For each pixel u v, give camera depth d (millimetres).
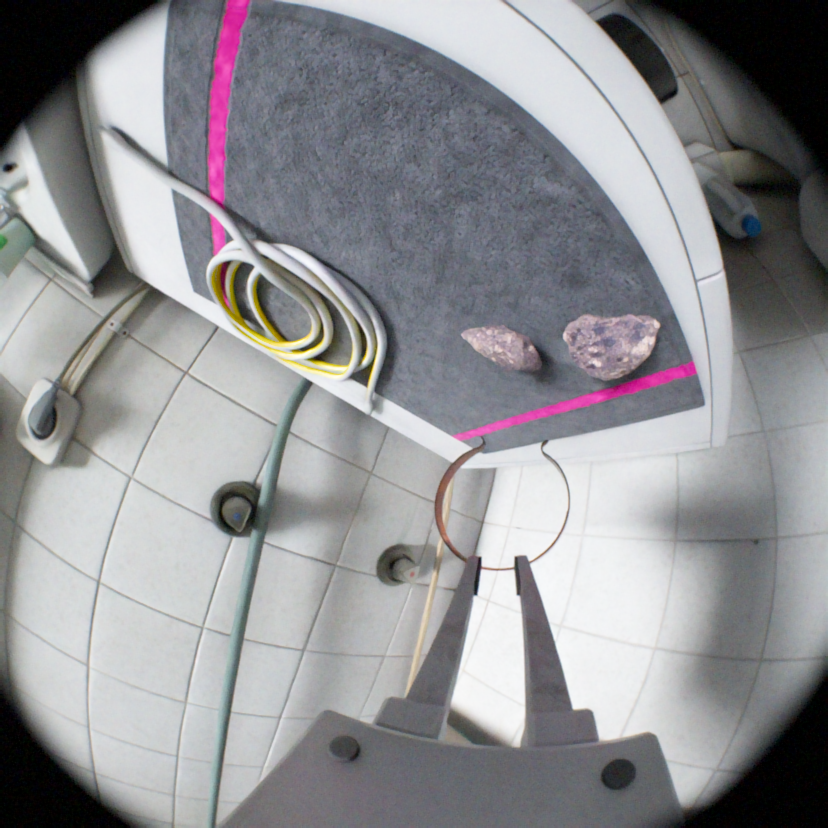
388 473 427
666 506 270
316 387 377
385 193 96
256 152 80
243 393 315
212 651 223
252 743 195
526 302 127
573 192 68
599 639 247
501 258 110
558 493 436
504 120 54
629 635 219
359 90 52
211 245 145
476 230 101
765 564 113
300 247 137
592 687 208
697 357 101
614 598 267
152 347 244
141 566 201
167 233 140
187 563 239
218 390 296
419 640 386
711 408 124
